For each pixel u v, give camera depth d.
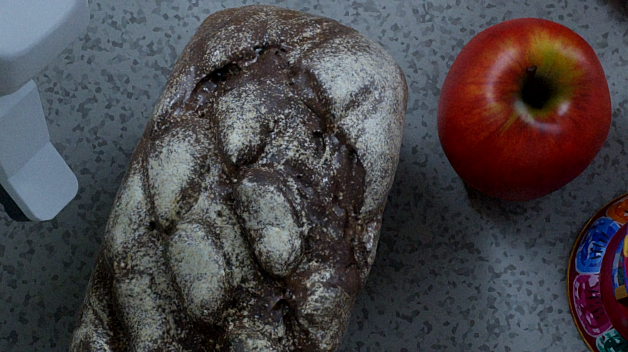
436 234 0.589
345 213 0.491
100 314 0.490
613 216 0.585
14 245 0.576
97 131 0.586
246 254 0.485
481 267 0.588
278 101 0.495
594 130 0.547
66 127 0.585
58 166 0.430
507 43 0.545
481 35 0.558
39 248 0.576
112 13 0.595
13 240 0.576
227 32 0.510
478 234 0.591
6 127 0.410
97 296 0.493
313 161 0.491
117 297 0.485
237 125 0.487
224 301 0.477
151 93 0.590
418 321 0.583
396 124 0.504
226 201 0.487
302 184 0.489
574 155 0.544
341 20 0.602
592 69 0.548
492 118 0.540
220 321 0.480
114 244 0.492
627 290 0.511
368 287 0.584
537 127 0.540
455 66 0.561
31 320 0.571
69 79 0.589
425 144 0.595
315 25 0.513
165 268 0.487
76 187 0.433
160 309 0.482
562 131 0.541
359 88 0.497
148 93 0.590
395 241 0.588
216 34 0.510
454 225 0.591
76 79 0.589
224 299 0.477
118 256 0.490
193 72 0.507
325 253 0.488
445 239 0.589
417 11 0.605
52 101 0.587
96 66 0.590
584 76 0.545
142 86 0.590
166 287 0.485
